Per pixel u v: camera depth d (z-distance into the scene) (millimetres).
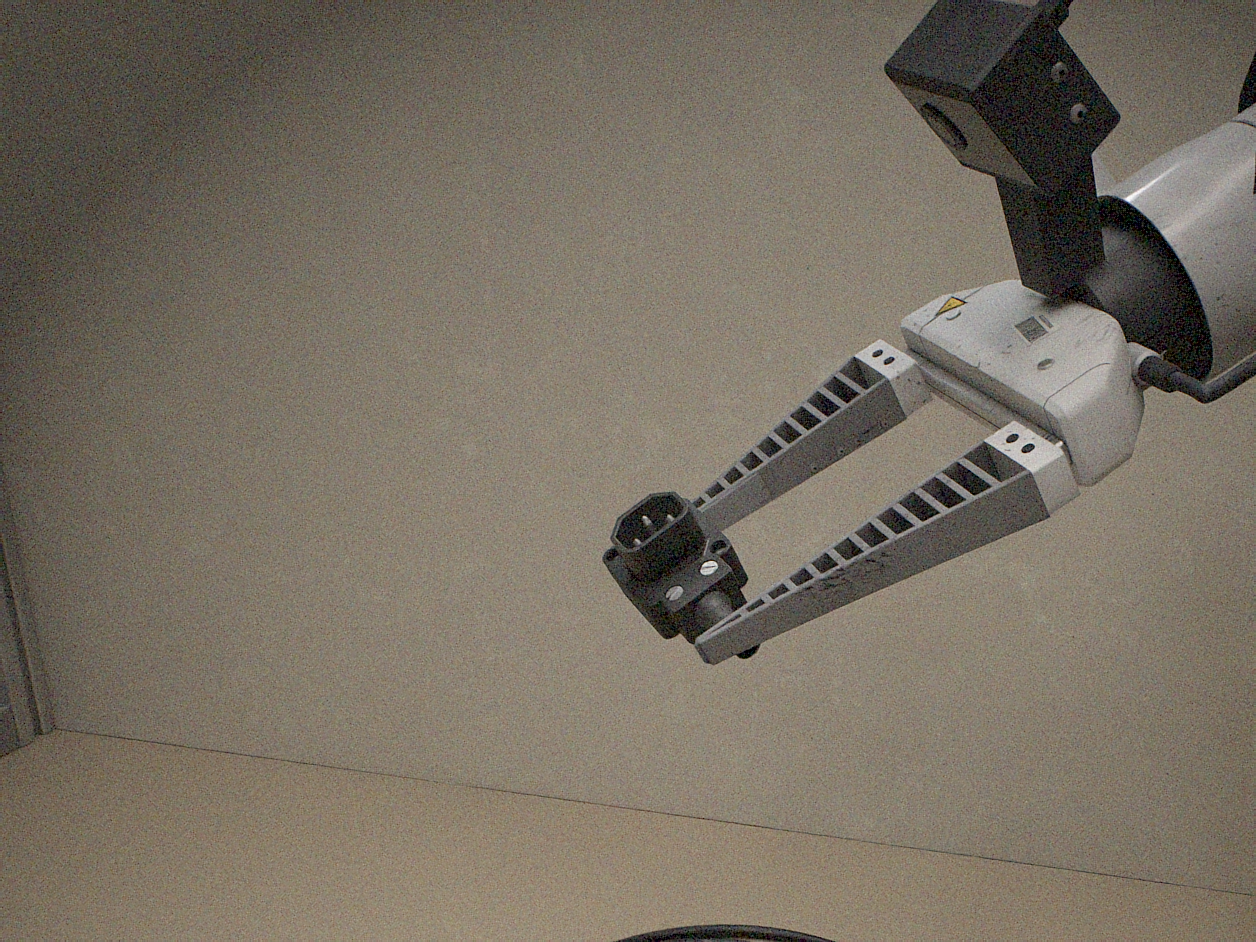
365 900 1037
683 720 1118
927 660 1049
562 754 1156
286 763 1220
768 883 1064
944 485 530
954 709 1059
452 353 1046
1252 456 940
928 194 925
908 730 1075
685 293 988
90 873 1064
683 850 1104
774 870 1080
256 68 999
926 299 951
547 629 1115
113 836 1111
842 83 912
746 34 914
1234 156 544
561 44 944
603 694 1126
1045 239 538
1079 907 1041
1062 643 1020
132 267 1081
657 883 1062
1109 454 527
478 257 1013
